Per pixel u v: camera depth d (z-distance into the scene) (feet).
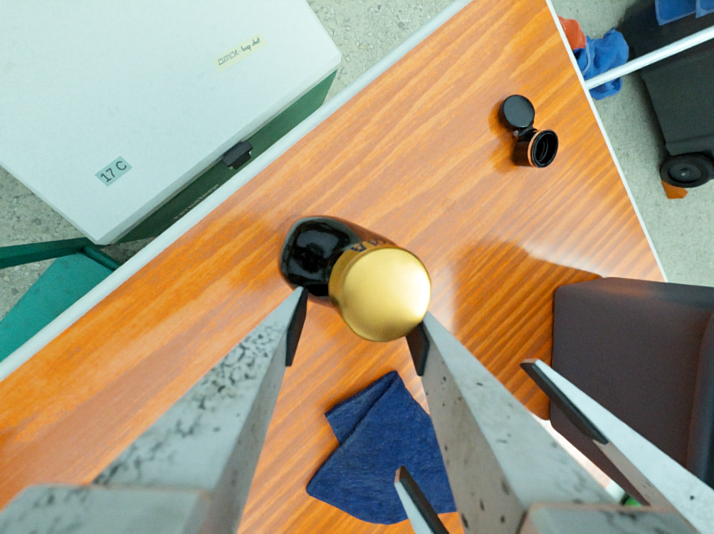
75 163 1.493
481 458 0.179
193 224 0.645
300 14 1.703
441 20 0.748
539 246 0.936
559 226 0.950
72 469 0.631
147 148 1.574
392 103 0.728
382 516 0.839
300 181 0.689
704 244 5.259
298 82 1.751
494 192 0.856
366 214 0.749
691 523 0.283
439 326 0.317
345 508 0.835
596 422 0.325
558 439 1.097
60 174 1.481
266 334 0.261
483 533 0.169
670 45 2.738
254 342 0.246
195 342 0.669
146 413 0.660
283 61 1.711
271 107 1.732
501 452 0.168
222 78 1.632
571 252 0.982
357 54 3.012
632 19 3.671
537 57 0.835
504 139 0.841
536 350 0.998
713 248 5.359
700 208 5.077
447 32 0.745
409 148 0.758
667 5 3.292
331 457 0.796
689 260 5.193
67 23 1.410
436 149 0.781
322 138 0.690
